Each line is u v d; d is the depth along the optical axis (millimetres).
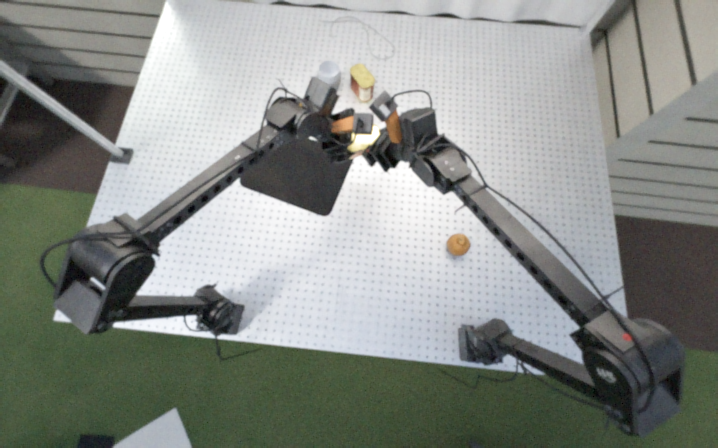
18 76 734
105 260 395
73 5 1679
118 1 1622
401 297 946
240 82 1165
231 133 1105
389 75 1171
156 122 1118
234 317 857
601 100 1419
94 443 1642
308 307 939
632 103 1243
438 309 936
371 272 967
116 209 1027
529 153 1079
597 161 1070
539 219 1013
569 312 433
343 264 975
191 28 1237
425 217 1016
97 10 1690
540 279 460
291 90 1154
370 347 907
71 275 428
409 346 919
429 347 907
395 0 1219
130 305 492
